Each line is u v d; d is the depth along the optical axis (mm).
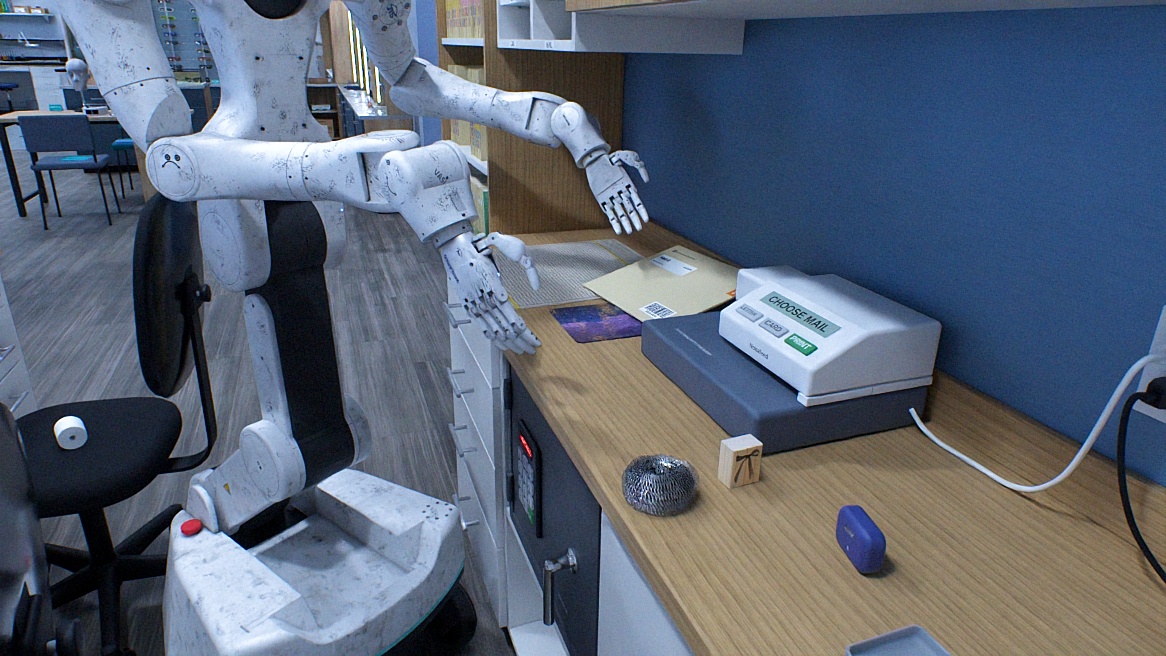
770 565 701
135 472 1582
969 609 651
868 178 1066
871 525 689
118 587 1776
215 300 3970
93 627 1767
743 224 1398
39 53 12277
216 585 1385
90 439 1685
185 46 9115
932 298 976
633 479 803
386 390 2998
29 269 4417
